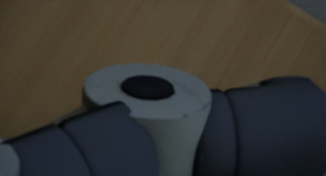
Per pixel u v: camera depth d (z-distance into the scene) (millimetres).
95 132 138
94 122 140
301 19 224
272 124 154
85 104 150
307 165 158
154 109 146
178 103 149
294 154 156
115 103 145
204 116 149
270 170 155
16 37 213
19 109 211
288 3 225
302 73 222
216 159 151
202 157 151
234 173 154
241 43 221
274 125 154
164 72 159
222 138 151
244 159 153
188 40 219
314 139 157
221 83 219
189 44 219
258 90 157
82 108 150
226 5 221
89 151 136
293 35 223
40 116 212
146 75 156
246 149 152
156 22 218
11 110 211
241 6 222
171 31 219
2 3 214
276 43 222
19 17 214
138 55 217
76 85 214
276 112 155
